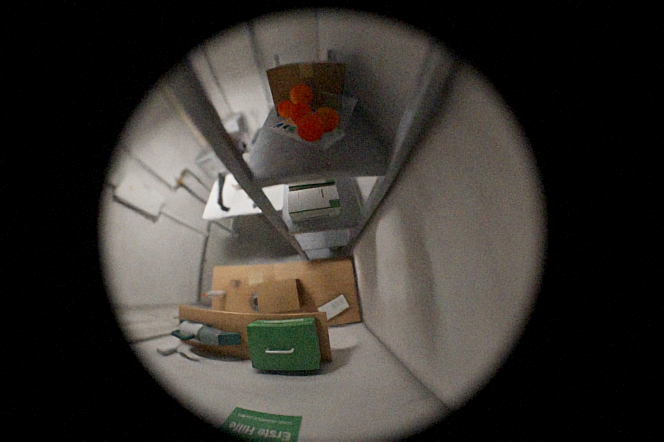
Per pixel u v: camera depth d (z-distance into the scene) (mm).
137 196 740
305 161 311
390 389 215
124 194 580
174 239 1345
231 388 223
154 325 469
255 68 982
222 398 172
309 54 937
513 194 74
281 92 360
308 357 362
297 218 613
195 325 410
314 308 901
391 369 302
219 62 746
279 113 403
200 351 388
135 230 762
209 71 778
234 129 1471
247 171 271
